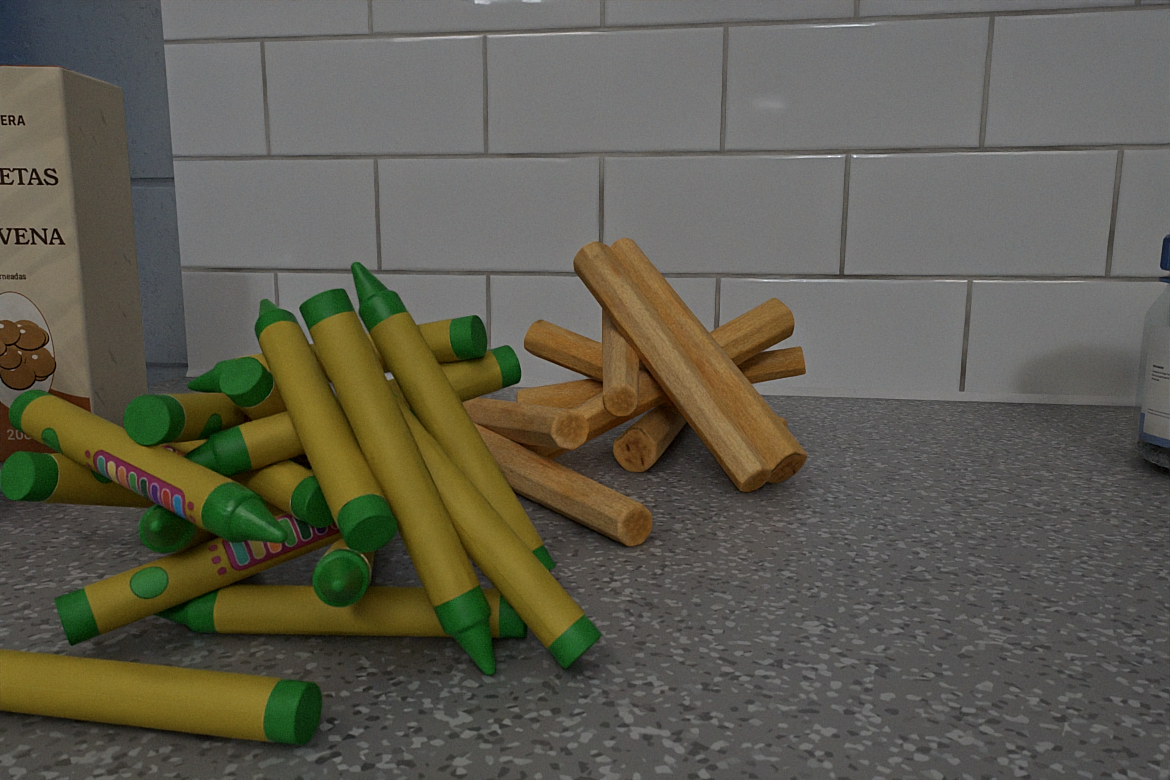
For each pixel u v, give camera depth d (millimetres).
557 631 217
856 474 397
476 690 212
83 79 403
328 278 626
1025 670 223
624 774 180
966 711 204
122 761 184
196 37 613
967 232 553
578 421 330
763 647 234
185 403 229
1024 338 558
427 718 200
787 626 246
